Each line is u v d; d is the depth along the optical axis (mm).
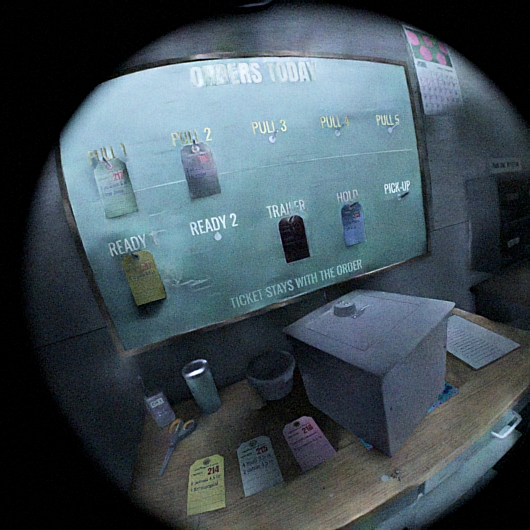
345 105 805
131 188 623
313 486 468
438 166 1033
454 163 1066
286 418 669
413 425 536
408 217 990
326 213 856
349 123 823
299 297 874
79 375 682
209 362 831
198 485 503
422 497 705
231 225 751
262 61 683
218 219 734
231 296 792
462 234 1166
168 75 602
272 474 509
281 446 582
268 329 887
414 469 453
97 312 677
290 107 743
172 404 810
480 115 1084
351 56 770
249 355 880
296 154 780
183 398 821
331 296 956
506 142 1196
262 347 892
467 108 1043
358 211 887
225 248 757
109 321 668
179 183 676
